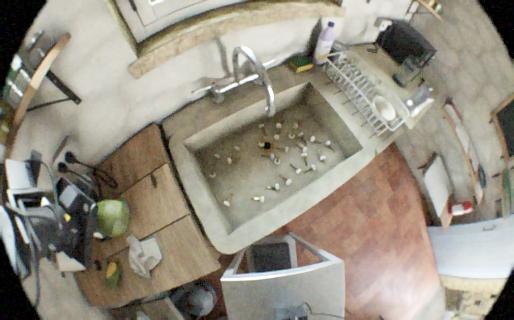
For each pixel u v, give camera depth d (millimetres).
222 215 553
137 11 248
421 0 180
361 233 1254
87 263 112
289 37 538
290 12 410
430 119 957
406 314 887
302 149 691
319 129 721
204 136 602
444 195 883
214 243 454
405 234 1229
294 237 1009
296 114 741
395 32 575
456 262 701
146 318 384
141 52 316
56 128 225
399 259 1150
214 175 637
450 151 841
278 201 628
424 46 479
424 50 474
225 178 650
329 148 695
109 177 473
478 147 505
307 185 646
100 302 300
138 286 368
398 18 560
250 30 436
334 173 523
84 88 243
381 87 634
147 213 452
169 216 453
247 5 387
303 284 385
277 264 967
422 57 519
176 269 404
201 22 349
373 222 1280
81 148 367
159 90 458
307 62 630
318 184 512
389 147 1509
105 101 334
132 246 399
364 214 1304
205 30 354
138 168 495
